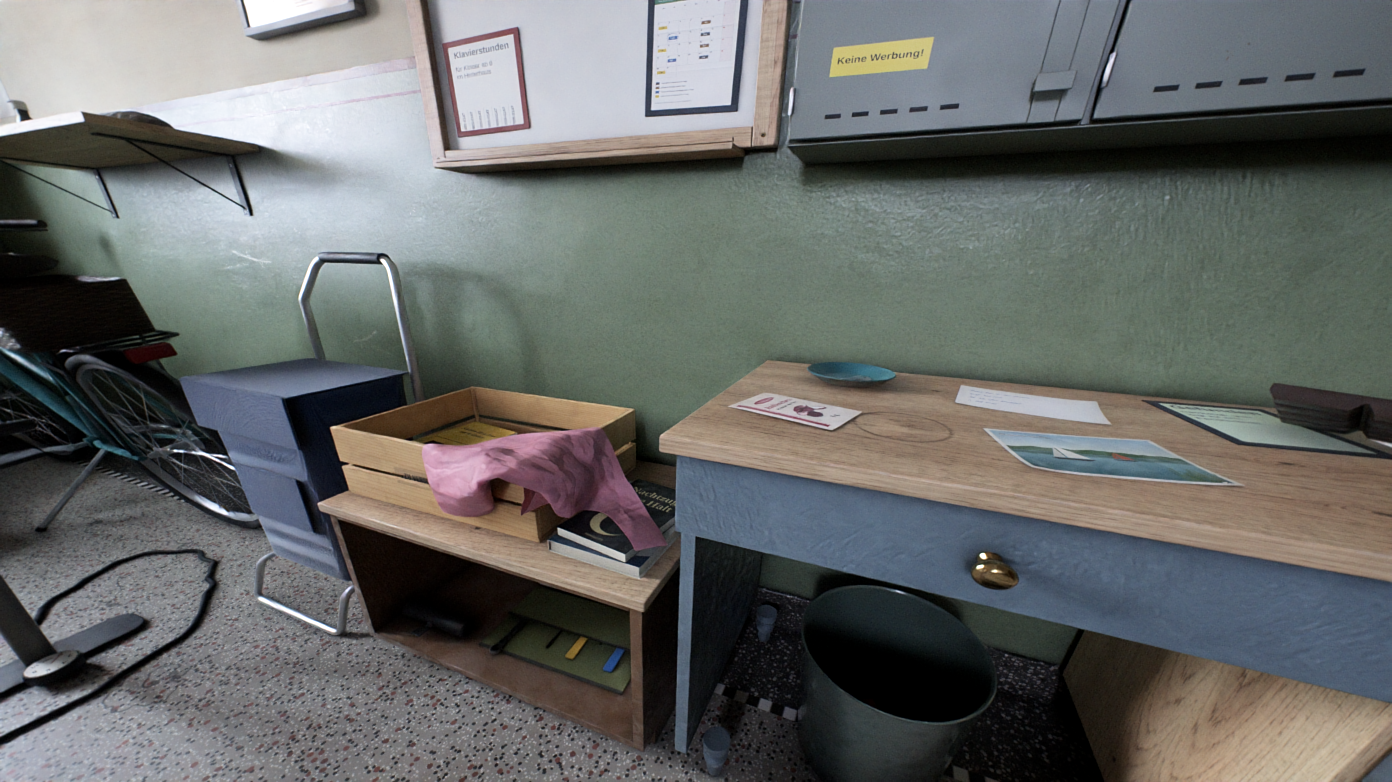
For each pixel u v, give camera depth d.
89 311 0.936
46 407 1.488
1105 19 0.444
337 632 0.973
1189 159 0.548
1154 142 0.536
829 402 0.574
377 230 1.060
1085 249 0.612
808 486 0.427
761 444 0.437
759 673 0.915
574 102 0.781
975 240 0.653
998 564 0.362
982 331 0.690
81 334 0.934
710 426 0.482
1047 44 0.464
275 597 1.089
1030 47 0.469
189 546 1.269
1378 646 0.312
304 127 1.029
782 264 0.760
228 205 1.220
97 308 0.945
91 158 1.228
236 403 0.850
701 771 0.737
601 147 0.739
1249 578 0.326
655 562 0.666
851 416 0.517
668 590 0.686
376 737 0.778
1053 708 0.855
